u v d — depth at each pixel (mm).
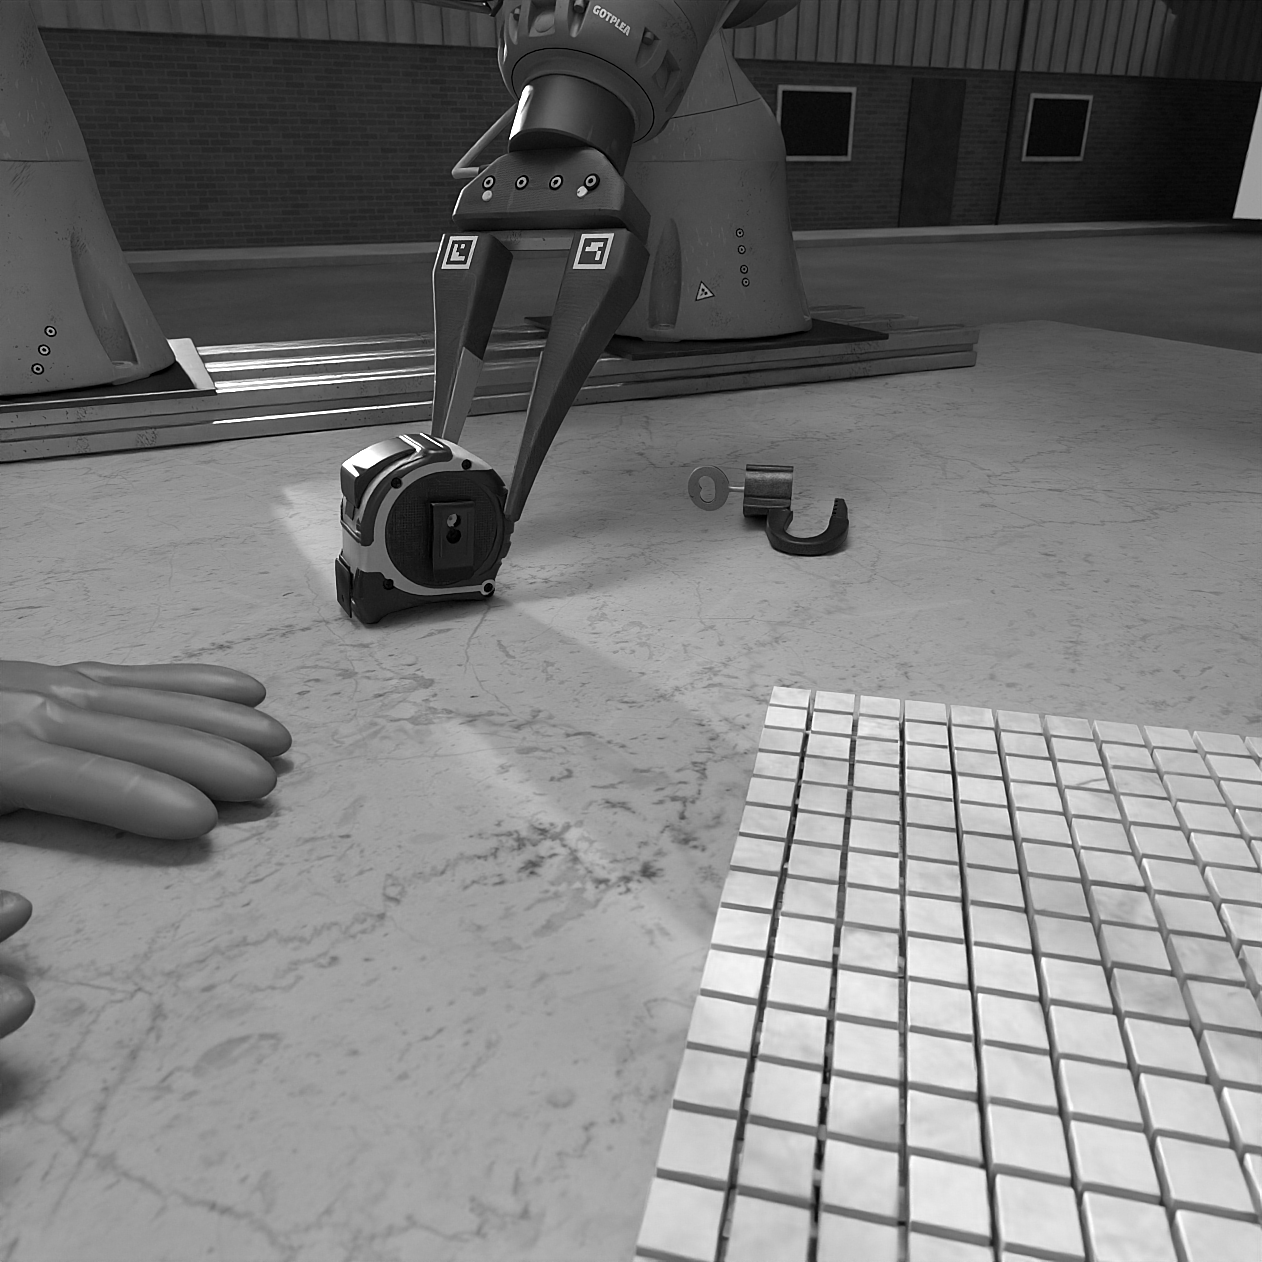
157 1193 213
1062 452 770
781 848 305
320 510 645
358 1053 247
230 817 338
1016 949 266
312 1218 208
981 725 372
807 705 386
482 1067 243
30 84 720
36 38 720
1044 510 639
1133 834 312
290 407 830
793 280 1011
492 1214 209
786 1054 234
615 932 286
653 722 395
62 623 484
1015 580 530
